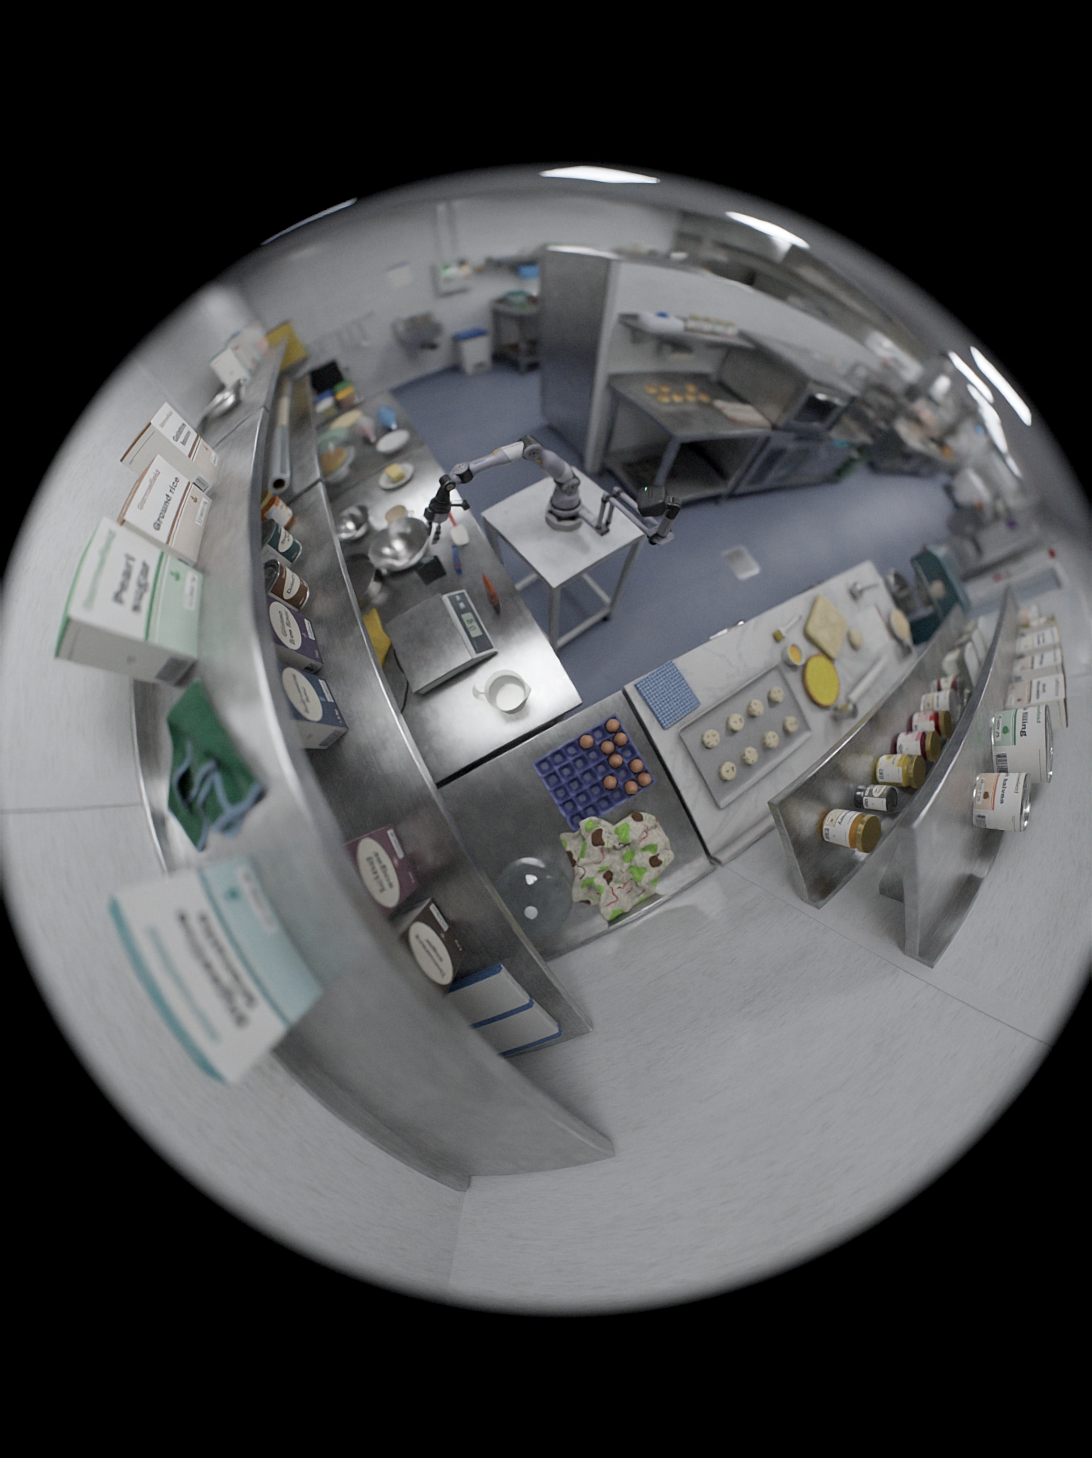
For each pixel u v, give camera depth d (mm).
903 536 2271
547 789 1036
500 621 1089
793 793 601
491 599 961
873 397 1416
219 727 228
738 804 1079
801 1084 214
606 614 1935
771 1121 181
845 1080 169
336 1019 226
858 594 1109
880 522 2251
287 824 239
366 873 424
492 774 1060
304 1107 149
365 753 579
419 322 1285
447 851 574
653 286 494
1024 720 189
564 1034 555
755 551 2108
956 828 263
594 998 697
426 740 1059
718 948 654
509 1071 251
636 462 1869
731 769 1055
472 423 2117
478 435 2107
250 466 261
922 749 533
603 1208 121
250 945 178
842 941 425
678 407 1180
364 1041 225
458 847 575
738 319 666
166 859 196
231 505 256
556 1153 217
